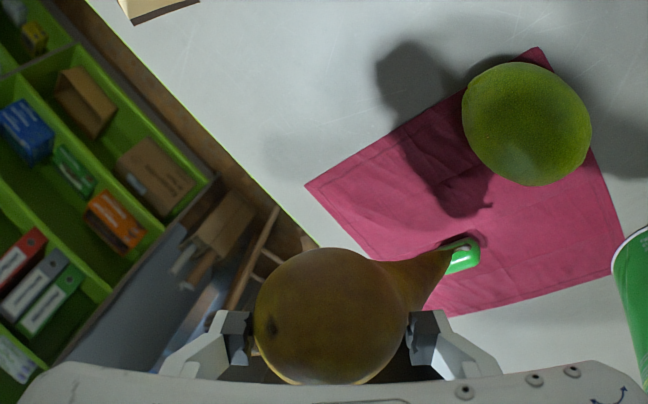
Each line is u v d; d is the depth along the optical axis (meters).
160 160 1.602
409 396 0.092
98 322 1.614
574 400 0.082
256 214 1.850
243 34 0.212
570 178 0.192
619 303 0.235
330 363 0.117
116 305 1.717
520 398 0.086
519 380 0.093
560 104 0.129
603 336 0.263
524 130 0.135
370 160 0.239
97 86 1.509
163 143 1.612
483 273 0.265
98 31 1.438
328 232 0.300
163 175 1.584
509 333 0.303
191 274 1.479
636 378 0.283
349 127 0.230
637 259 0.182
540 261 0.238
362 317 0.121
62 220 1.446
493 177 0.213
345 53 0.199
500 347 0.321
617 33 0.136
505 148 0.144
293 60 0.213
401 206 0.254
